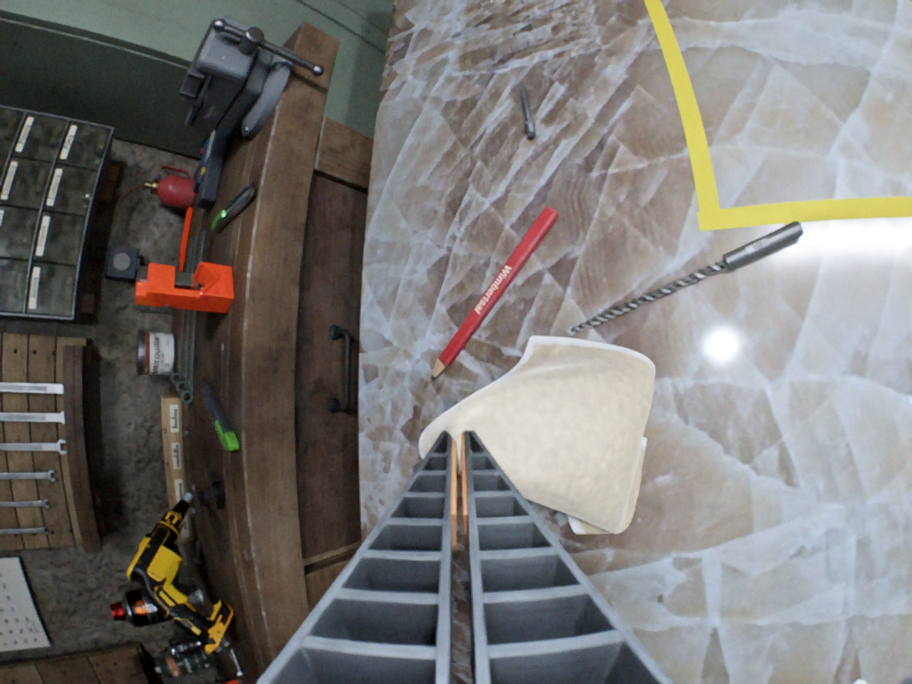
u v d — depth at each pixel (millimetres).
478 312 280
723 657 149
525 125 259
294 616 389
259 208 379
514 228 272
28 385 446
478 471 105
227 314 418
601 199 229
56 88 363
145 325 734
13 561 366
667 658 172
